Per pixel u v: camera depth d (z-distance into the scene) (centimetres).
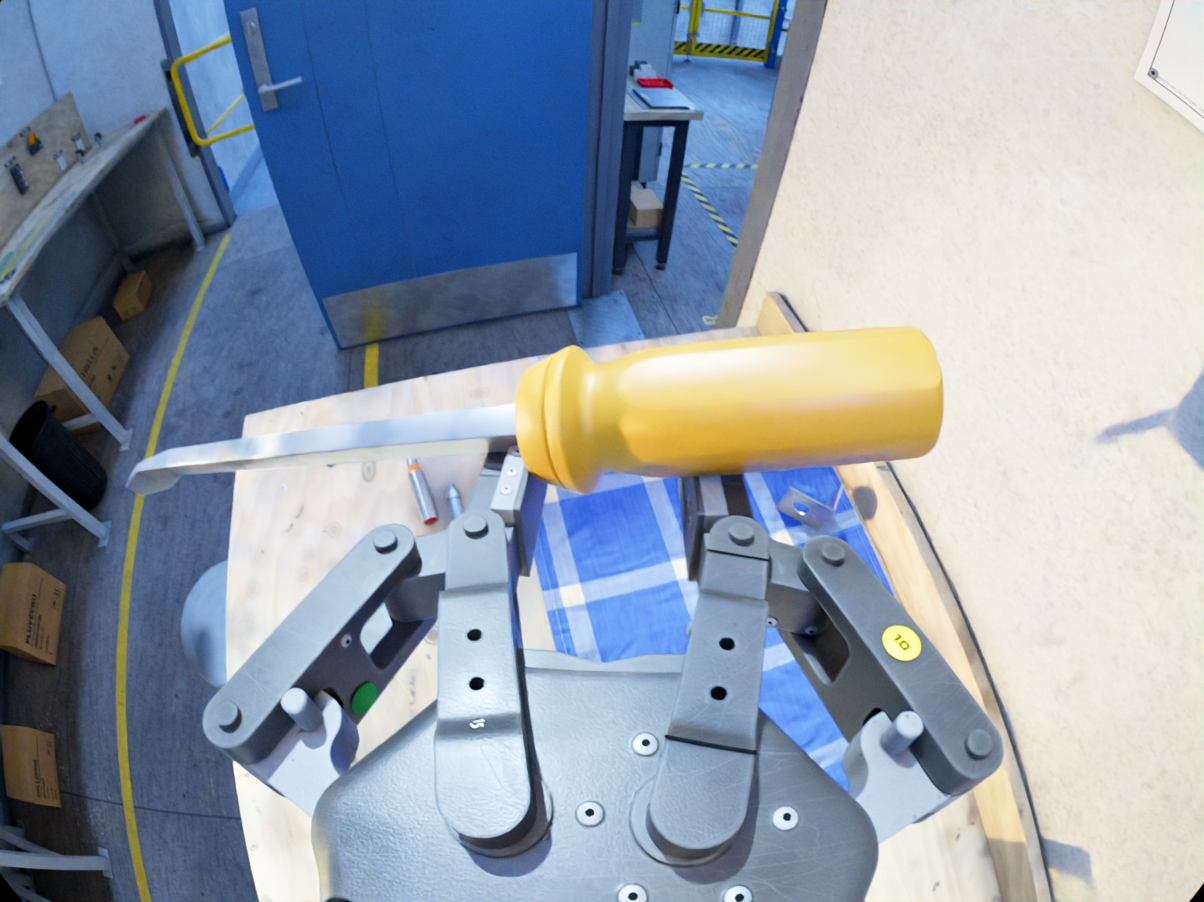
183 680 104.8
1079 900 18.6
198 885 70.9
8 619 81.6
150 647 107.7
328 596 8.6
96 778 78.6
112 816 73.6
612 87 128.0
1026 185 26.1
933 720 6.4
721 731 6.2
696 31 395.3
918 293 40.8
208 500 137.9
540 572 47.3
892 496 47.0
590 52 118.4
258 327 182.8
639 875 5.0
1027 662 32.1
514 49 108.8
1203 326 15.2
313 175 119.7
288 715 6.9
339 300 157.9
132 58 127.1
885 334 10.0
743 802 5.2
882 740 6.8
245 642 40.3
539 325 187.3
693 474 11.8
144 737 91.8
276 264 207.2
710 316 195.5
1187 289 15.8
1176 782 14.1
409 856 5.0
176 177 182.6
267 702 6.6
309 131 108.7
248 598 42.8
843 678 8.5
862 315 49.5
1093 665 25.0
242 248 216.1
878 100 37.5
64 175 122.3
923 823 33.4
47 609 97.9
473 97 117.3
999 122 26.2
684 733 6.1
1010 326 31.5
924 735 6.3
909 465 46.6
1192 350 16.4
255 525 47.4
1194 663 15.7
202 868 74.5
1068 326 26.1
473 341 181.3
